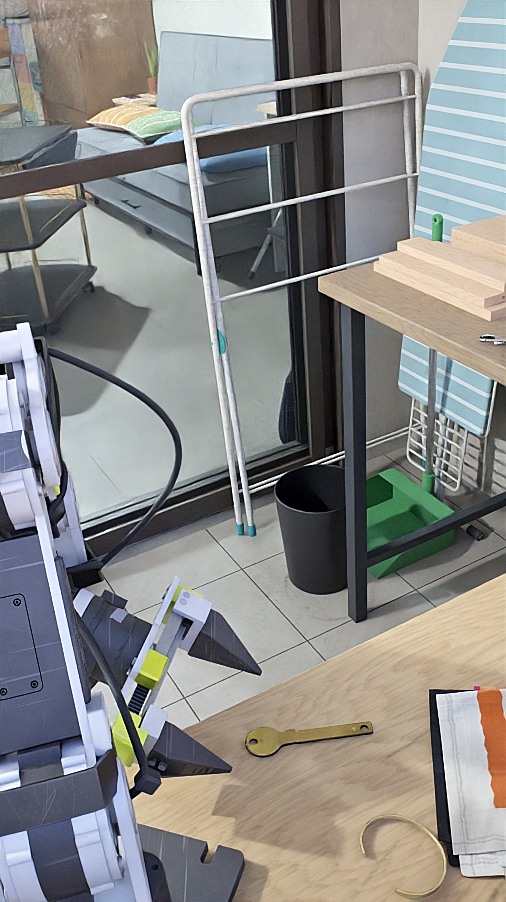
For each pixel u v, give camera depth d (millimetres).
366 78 1932
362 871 547
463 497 2274
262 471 2320
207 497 2242
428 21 1907
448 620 742
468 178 1808
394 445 2495
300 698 679
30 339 488
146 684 595
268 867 555
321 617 1917
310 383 2250
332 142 1960
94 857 415
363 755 627
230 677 1780
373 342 2284
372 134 2004
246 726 658
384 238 2153
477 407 1946
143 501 2218
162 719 580
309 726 654
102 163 1729
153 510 643
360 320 1525
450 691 662
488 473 2243
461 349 1222
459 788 588
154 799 607
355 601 1857
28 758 431
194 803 602
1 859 406
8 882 408
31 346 488
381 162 2051
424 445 2364
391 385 2385
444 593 1954
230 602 1984
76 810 414
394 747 631
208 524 2252
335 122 1937
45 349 515
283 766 624
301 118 1845
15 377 496
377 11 1873
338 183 2011
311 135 1938
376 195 2085
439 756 616
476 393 1939
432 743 627
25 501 428
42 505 447
